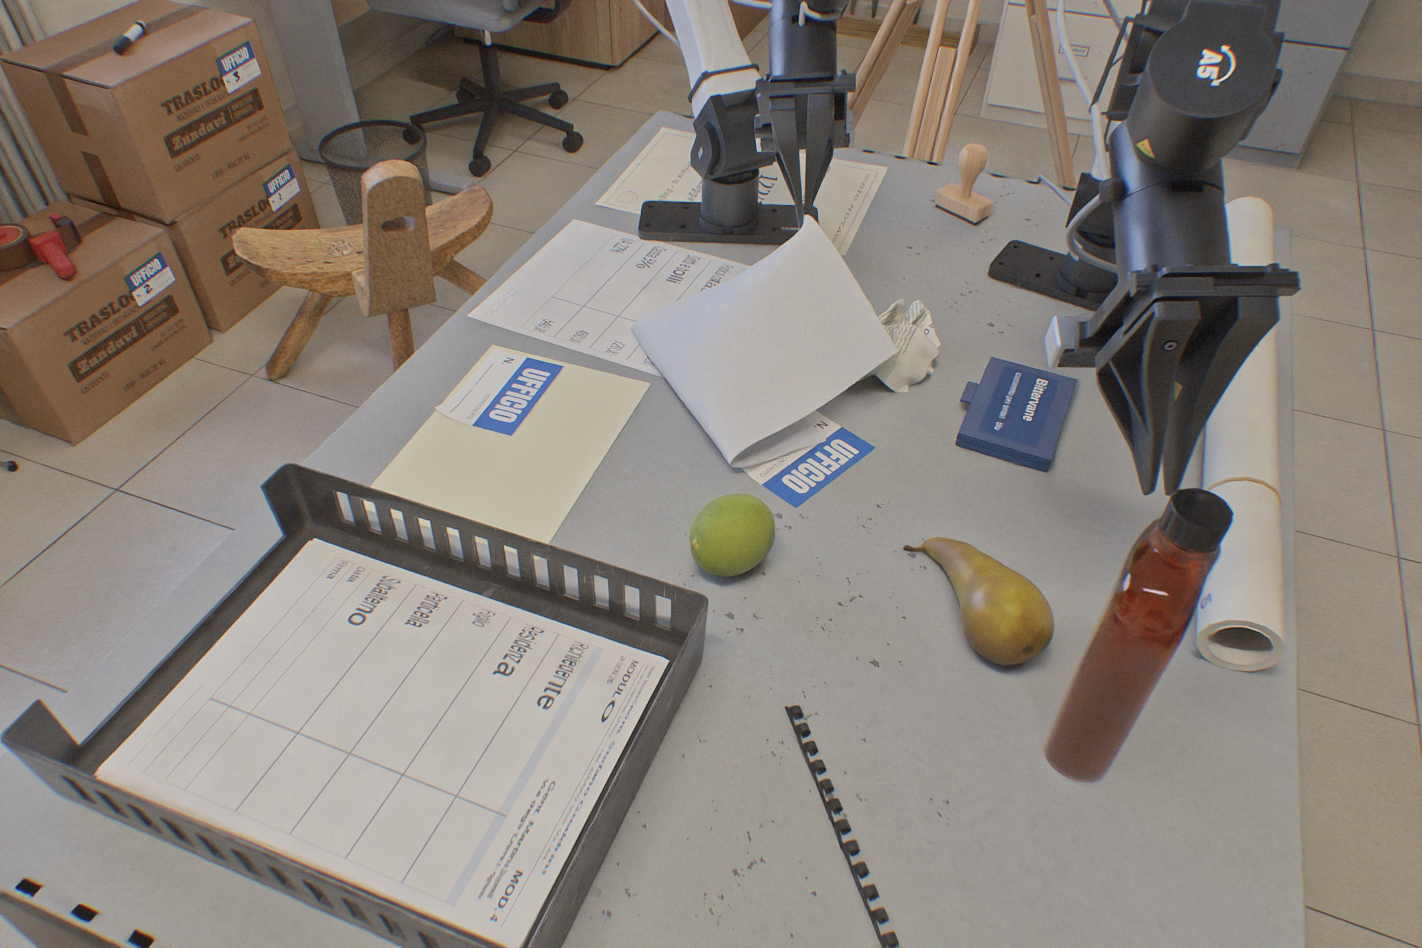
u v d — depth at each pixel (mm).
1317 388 2343
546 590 737
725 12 1024
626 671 696
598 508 820
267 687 684
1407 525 2037
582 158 3097
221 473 2094
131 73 2051
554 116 3297
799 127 862
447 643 711
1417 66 3341
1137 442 590
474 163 2968
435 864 598
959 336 994
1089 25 3023
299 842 607
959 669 713
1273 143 3048
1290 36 2858
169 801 627
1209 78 495
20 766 651
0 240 2060
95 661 1760
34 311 1979
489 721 667
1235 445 811
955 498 834
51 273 2073
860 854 615
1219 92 492
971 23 1688
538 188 2961
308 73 2833
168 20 2246
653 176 1216
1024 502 832
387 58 3504
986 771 656
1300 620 1861
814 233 868
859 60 3652
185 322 2316
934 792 645
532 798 628
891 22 1902
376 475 844
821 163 872
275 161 2448
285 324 2465
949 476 853
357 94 3386
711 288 951
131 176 2160
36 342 1998
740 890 599
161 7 2300
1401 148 3195
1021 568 781
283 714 669
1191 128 501
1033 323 1012
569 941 577
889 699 694
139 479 2078
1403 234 2830
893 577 772
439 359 957
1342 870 1527
